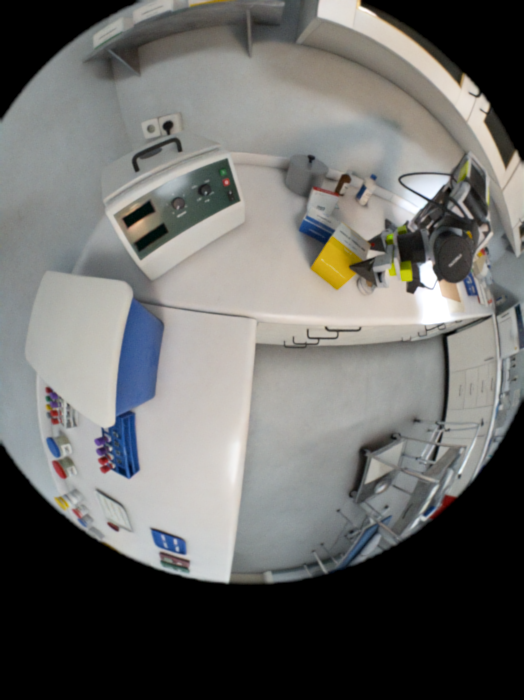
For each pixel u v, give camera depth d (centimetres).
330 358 113.2
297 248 42.0
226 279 37.1
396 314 35.4
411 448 61.8
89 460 12.1
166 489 14.6
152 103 33.2
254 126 46.3
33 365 9.4
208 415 24.9
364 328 57.0
